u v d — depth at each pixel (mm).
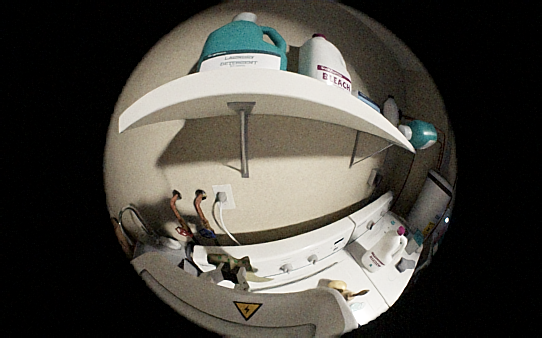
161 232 328
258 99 71
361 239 459
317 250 346
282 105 99
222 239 469
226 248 288
